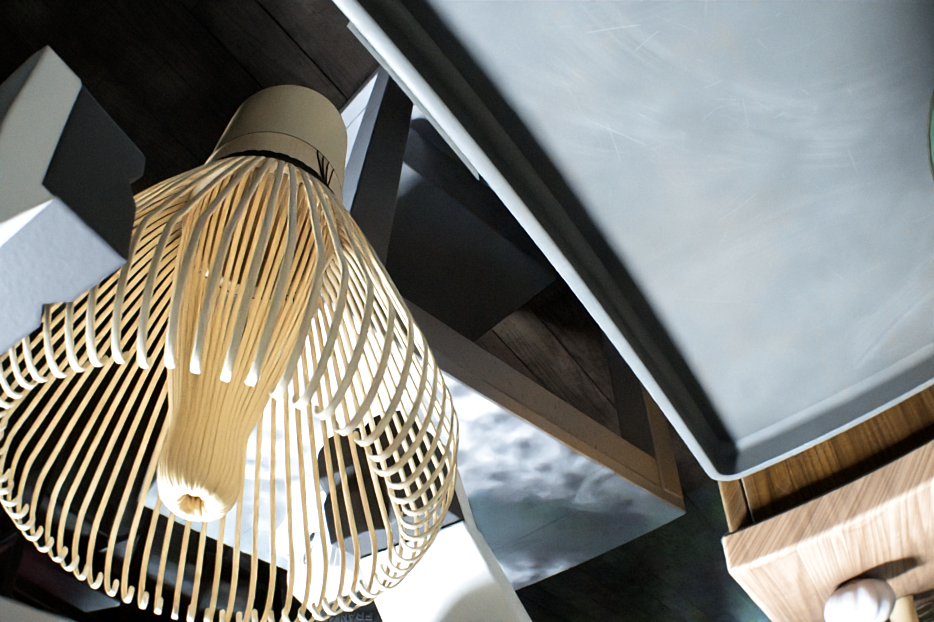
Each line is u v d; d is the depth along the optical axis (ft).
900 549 1.172
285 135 0.359
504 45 0.689
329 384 0.336
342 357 0.340
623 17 0.659
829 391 1.083
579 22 0.666
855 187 0.787
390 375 0.302
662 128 0.752
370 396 0.175
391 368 1.485
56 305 0.238
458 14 0.665
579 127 0.757
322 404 0.333
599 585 7.533
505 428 1.628
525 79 0.717
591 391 4.982
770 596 1.270
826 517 1.089
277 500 1.907
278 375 0.265
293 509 1.938
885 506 1.016
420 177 2.553
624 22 0.663
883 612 1.138
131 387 5.107
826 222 0.831
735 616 8.766
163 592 8.435
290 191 0.238
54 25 2.973
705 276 0.906
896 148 0.738
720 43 0.670
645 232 0.858
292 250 0.178
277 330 0.265
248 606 0.259
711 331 0.980
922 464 1.005
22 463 5.819
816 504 1.122
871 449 1.132
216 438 0.211
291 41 3.170
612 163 0.789
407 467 0.300
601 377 4.873
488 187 2.944
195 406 0.219
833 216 0.823
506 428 1.628
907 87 0.673
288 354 0.277
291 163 0.333
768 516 1.204
